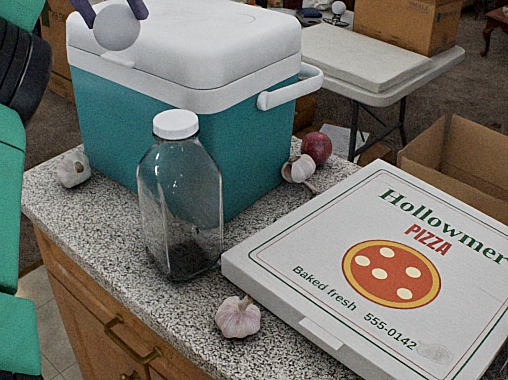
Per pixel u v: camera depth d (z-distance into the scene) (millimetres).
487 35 4097
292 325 677
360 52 1871
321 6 2366
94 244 799
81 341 1107
